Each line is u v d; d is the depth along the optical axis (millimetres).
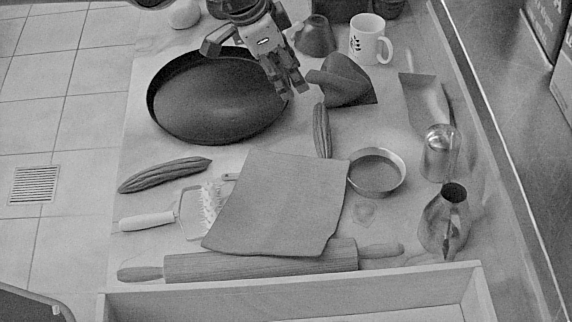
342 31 1633
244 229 1181
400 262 1169
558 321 482
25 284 2169
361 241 1201
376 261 1171
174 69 1529
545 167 571
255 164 1309
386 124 1407
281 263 1108
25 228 2336
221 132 1393
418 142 1370
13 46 3103
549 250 510
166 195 1279
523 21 724
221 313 1052
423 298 1072
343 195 1252
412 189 1284
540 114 618
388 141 1372
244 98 1465
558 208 539
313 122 1366
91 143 2632
